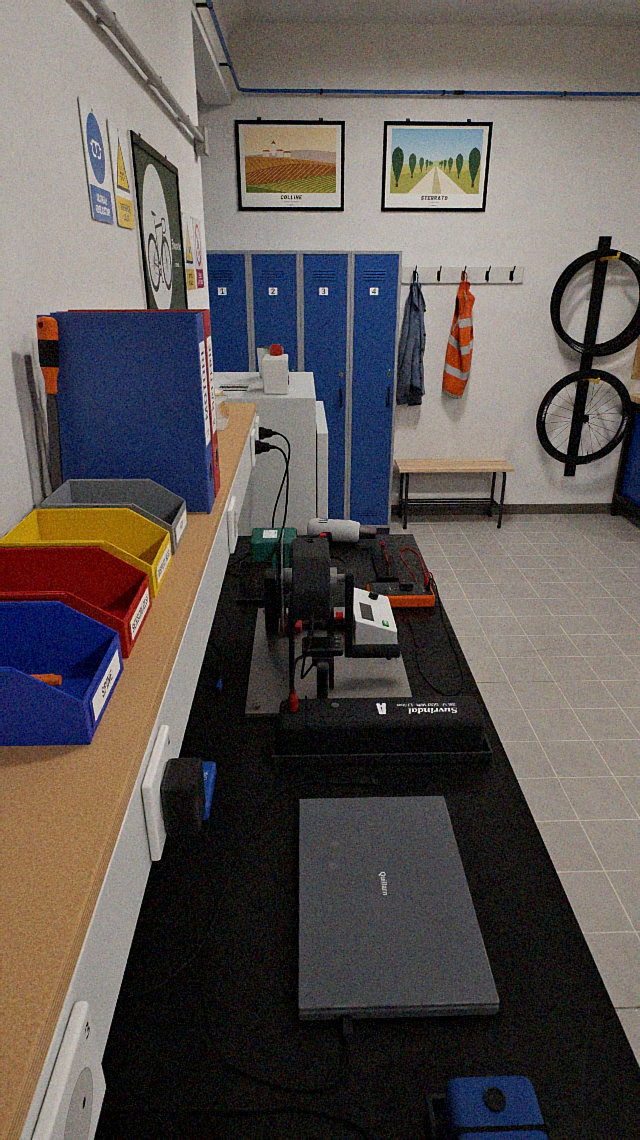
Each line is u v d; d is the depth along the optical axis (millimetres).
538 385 4735
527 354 4648
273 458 2209
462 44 3932
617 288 4494
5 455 920
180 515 965
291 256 3909
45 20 1083
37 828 469
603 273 4434
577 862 2097
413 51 3938
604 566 4207
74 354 973
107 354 974
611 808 2308
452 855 956
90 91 1313
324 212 4260
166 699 664
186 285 2311
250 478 2234
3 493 913
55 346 948
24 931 396
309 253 3906
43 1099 347
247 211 4244
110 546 771
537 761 2529
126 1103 693
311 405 2144
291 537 1917
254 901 916
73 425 1014
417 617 1670
